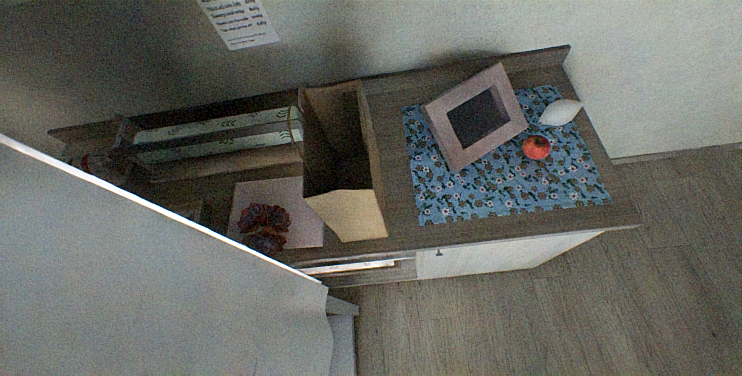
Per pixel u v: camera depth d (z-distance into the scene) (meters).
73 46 0.823
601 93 1.170
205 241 0.394
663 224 1.551
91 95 0.983
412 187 0.876
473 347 1.431
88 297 0.250
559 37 0.918
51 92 0.960
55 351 0.220
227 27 0.805
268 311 0.554
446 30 0.867
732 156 1.652
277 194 0.929
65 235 0.235
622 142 1.526
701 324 1.347
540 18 0.854
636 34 0.931
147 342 0.295
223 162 0.996
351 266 1.478
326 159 0.802
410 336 1.489
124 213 0.284
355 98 0.714
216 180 0.986
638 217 0.752
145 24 0.782
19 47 0.813
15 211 0.206
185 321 0.349
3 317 0.196
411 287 1.591
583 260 1.529
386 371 1.438
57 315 0.227
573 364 1.349
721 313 1.354
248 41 0.848
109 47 0.833
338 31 0.845
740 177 1.598
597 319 1.410
